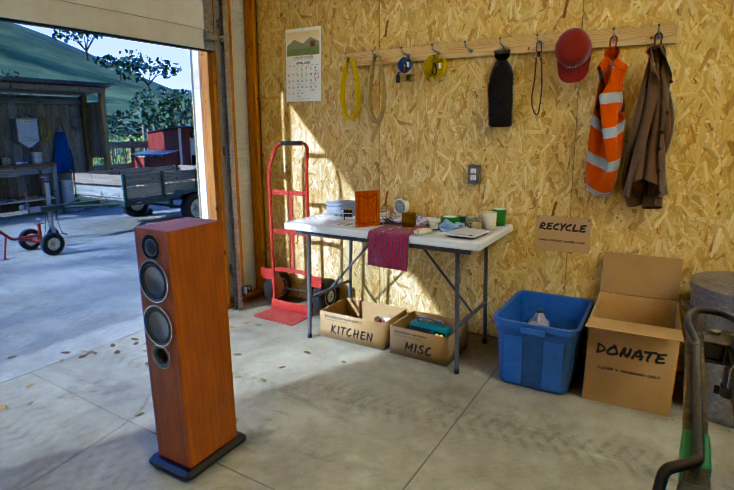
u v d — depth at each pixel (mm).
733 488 1758
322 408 2361
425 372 2715
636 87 2516
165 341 1775
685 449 535
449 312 3293
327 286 3553
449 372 2712
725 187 2393
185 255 1745
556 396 2444
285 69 3624
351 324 3084
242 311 3675
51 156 8765
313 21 3431
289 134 3709
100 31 2636
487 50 2850
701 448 512
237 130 3753
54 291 4152
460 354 2933
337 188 3574
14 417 2256
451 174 3117
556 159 2782
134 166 10327
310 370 2747
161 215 8158
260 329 3332
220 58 3344
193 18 3140
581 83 2646
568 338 2343
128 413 2309
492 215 2722
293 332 3280
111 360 2863
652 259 2579
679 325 2250
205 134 3464
